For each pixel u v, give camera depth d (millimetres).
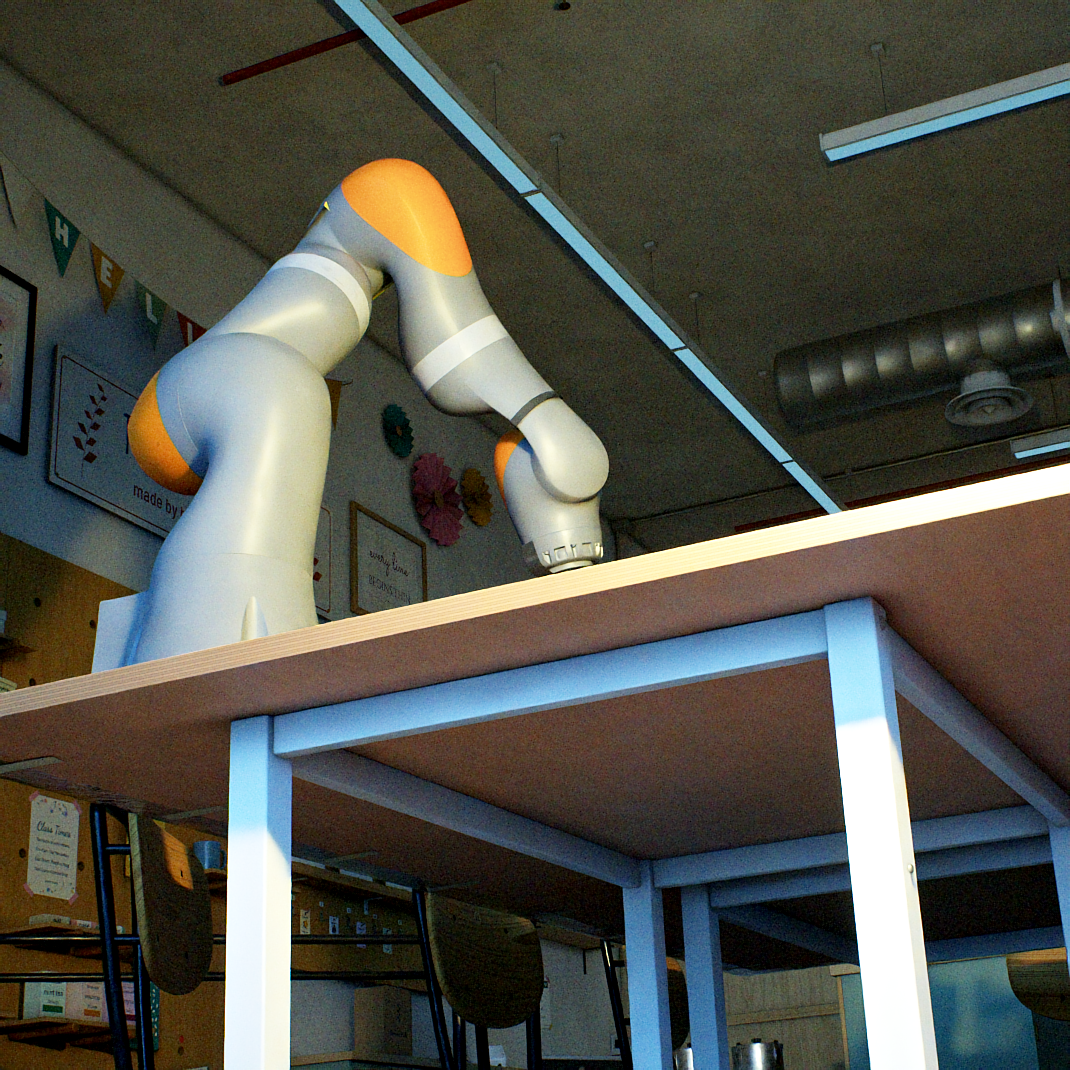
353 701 1733
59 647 5052
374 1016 5872
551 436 2217
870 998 1434
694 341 7445
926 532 1405
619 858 2517
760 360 7650
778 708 1863
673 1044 3640
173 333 5967
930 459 8784
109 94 5614
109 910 2256
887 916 1449
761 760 2070
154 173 6038
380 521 6981
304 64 5536
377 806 2162
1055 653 1741
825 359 7161
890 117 5504
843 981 5164
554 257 6730
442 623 1538
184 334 5941
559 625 1562
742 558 1441
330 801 2122
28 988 4551
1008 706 1916
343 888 6063
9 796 4753
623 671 1624
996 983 4988
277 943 1699
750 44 5587
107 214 5755
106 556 5413
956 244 6834
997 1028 4951
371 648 1588
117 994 2232
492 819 2183
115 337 5667
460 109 5236
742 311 7226
